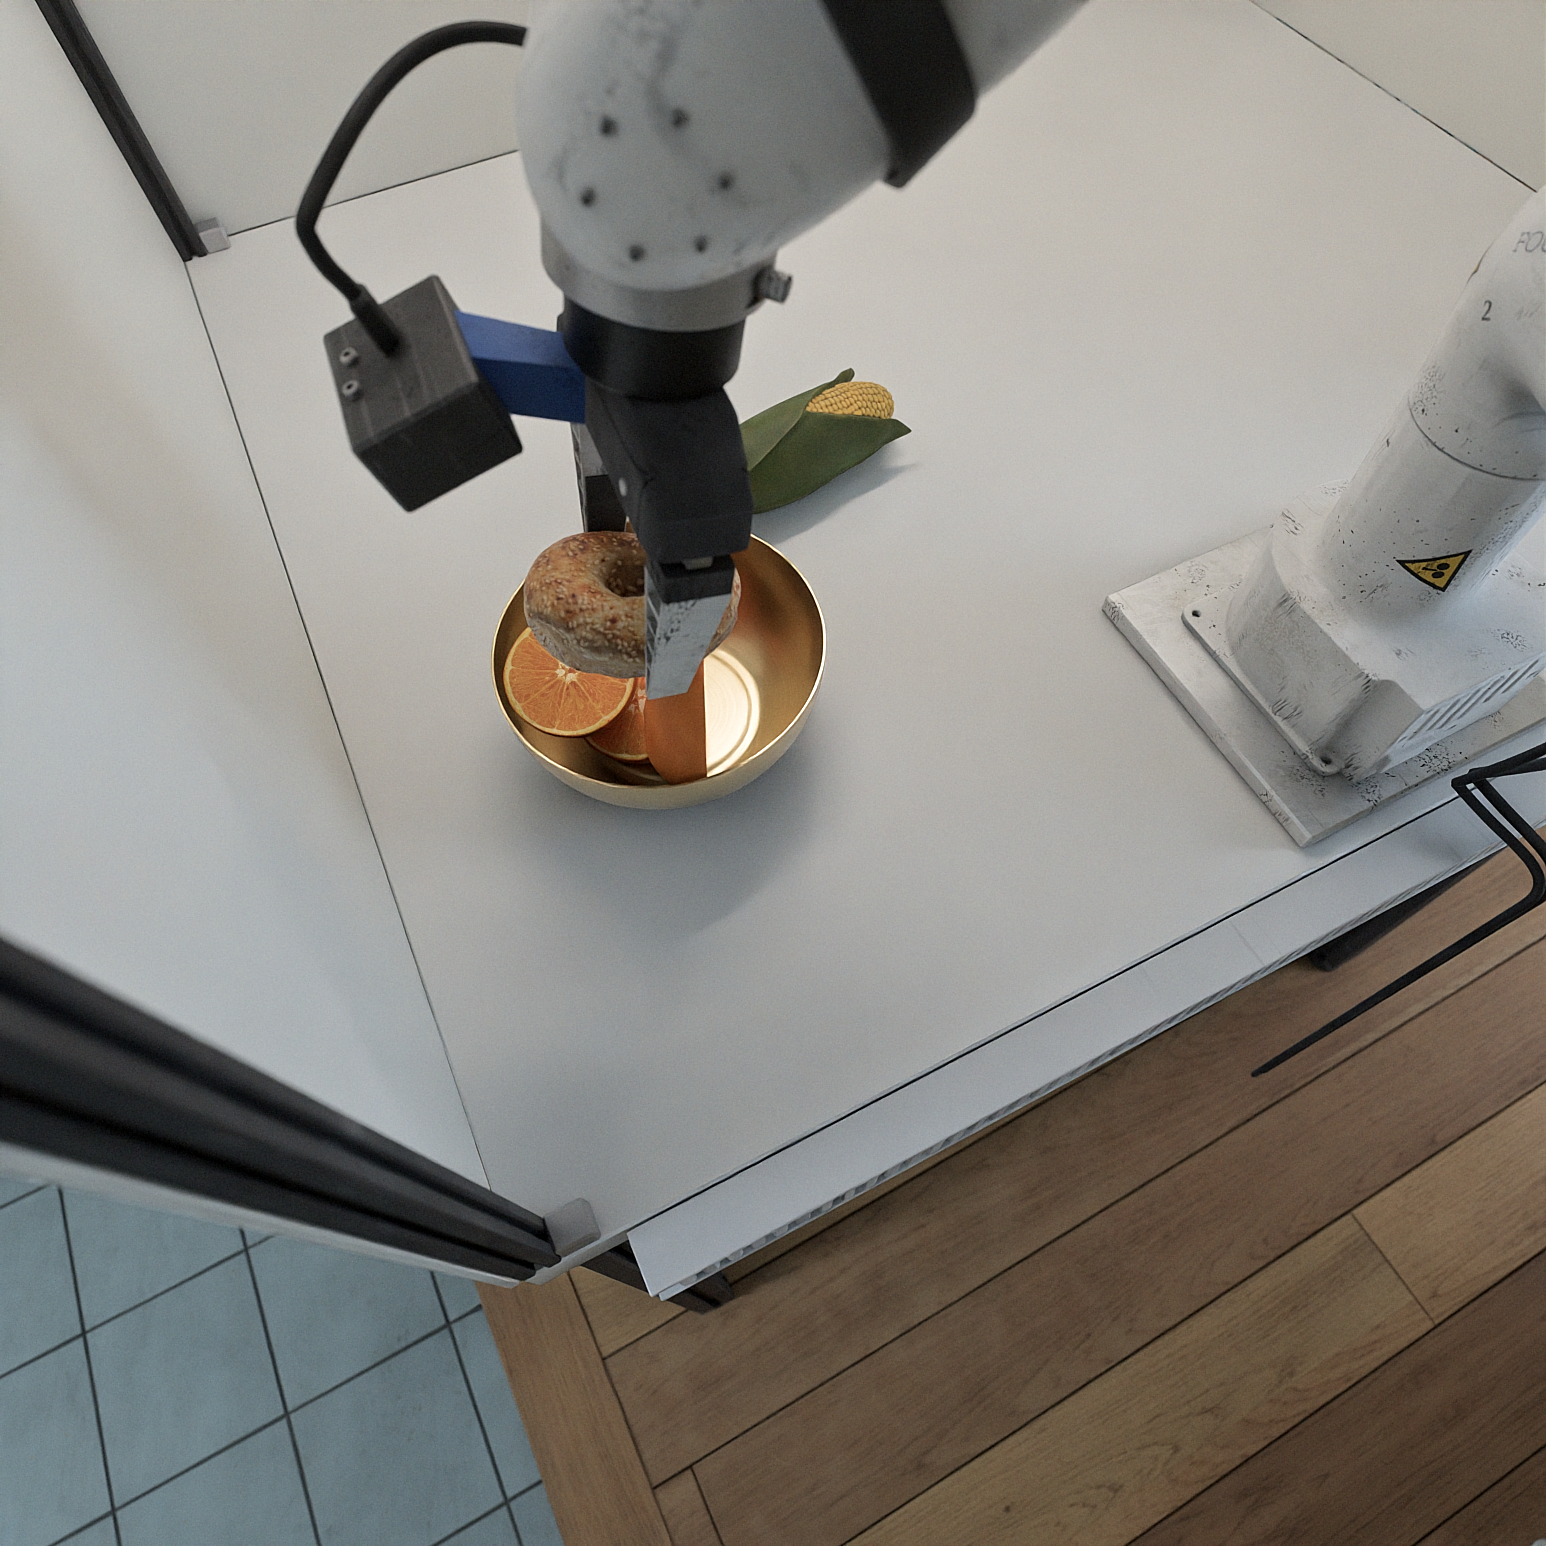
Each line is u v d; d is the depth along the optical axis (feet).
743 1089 1.661
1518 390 1.378
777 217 0.837
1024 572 2.169
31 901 0.671
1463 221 2.707
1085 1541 3.727
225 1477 3.897
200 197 2.728
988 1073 1.672
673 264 0.867
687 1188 1.590
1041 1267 4.170
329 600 2.185
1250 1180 4.308
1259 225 2.723
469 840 1.896
